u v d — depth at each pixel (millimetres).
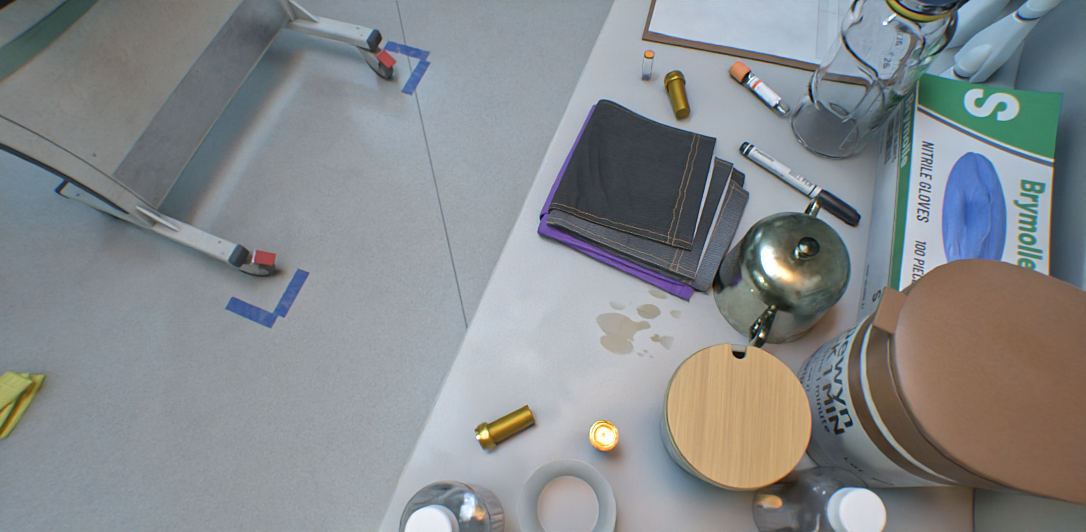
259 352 1458
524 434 476
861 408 348
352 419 1380
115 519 1313
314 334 1469
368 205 1609
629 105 599
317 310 1495
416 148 1675
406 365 1425
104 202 1323
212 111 1496
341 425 1376
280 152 1697
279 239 1583
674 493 452
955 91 493
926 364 298
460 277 1509
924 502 436
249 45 1541
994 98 488
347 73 1801
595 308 515
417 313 1476
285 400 1406
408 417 1375
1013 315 306
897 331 310
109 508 1324
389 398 1395
